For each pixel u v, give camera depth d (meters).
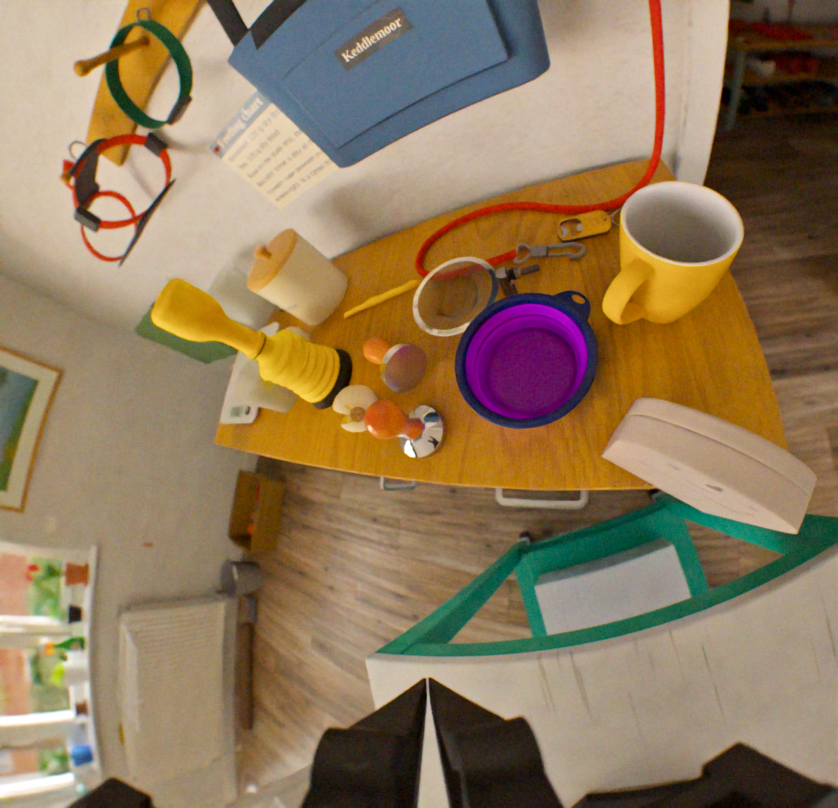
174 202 0.428
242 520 1.481
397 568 1.024
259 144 0.341
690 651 0.111
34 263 0.544
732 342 0.188
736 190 0.855
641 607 0.421
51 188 0.323
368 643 0.931
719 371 0.188
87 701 0.455
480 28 0.131
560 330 0.263
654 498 0.647
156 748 0.525
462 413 0.299
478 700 0.158
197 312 0.240
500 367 0.294
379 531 1.130
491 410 0.250
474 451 0.276
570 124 0.296
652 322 0.234
